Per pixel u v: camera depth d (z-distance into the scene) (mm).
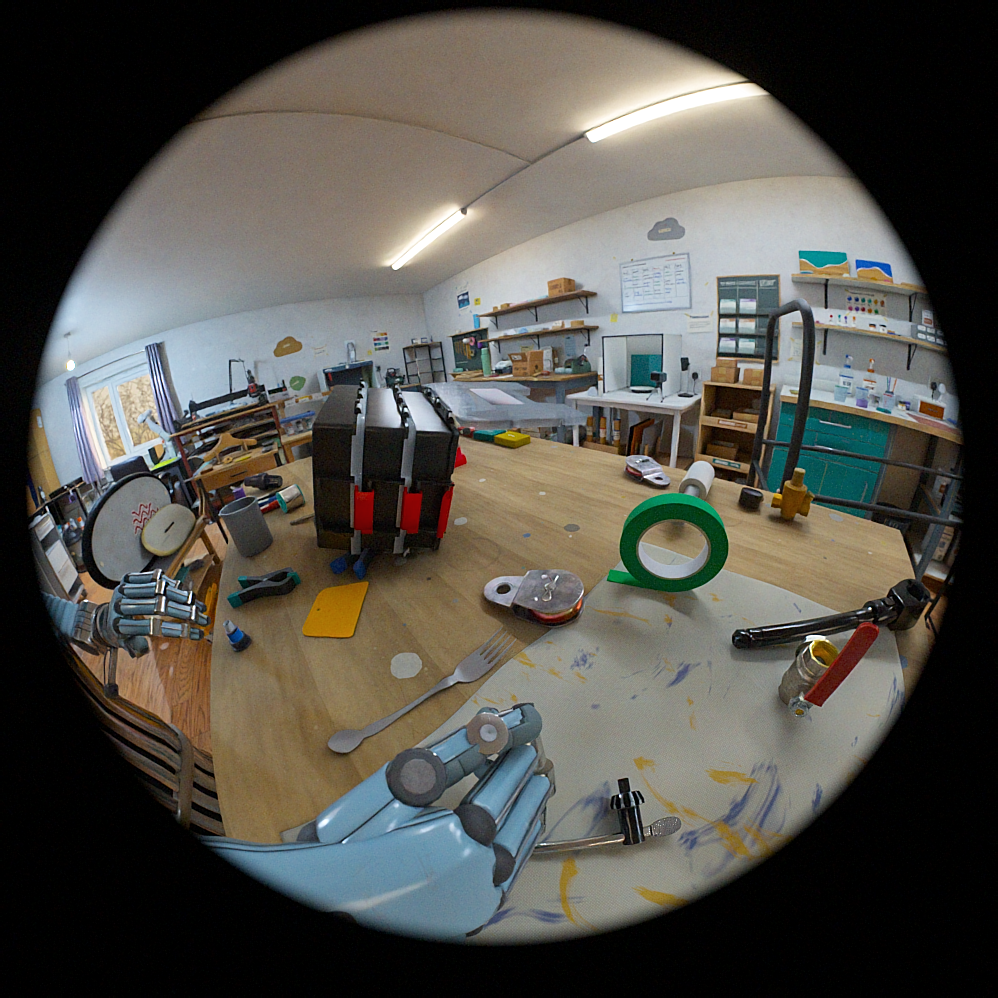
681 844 98
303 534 544
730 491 513
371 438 347
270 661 271
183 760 238
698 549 382
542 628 306
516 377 2854
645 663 245
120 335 1857
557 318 2957
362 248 2399
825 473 1159
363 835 56
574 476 666
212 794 252
